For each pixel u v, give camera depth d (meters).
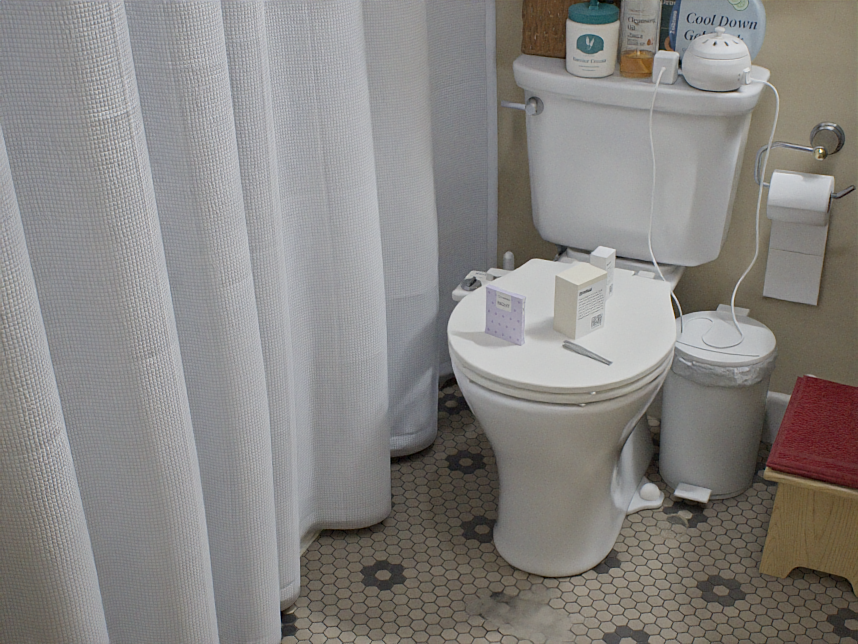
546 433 2.080
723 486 2.501
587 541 2.307
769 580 2.312
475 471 2.608
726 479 2.494
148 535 1.735
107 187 1.522
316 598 2.273
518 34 2.542
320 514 2.382
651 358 2.095
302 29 1.971
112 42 1.475
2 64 1.450
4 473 1.454
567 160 2.394
